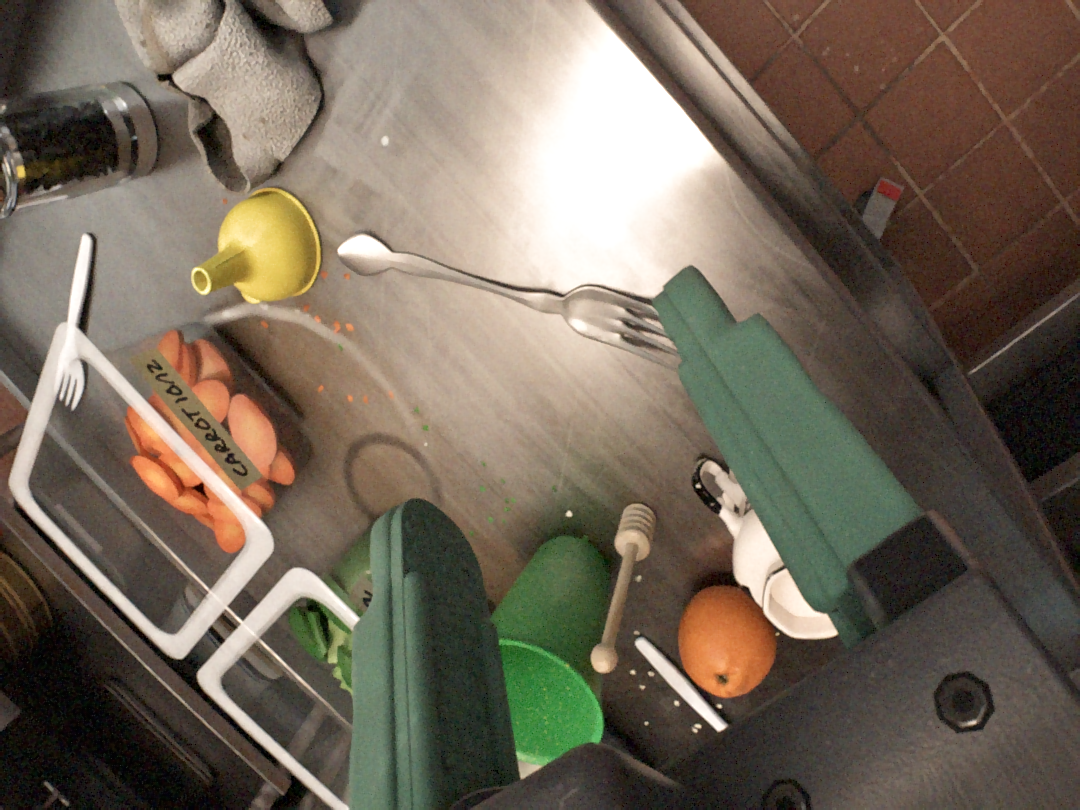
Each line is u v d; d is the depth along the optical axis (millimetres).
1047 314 830
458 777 108
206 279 343
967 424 548
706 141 300
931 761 51
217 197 392
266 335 423
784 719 61
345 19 326
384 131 344
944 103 968
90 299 461
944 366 630
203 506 449
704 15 1022
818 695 60
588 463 389
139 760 1574
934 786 50
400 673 114
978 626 55
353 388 419
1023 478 473
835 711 59
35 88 401
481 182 340
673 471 374
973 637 55
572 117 313
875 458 80
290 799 1906
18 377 503
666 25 585
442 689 119
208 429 371
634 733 471
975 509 330
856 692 58
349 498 460
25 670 1615
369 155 352
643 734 469
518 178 333
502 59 312
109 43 371
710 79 592
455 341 383
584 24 295
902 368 316
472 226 351
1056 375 818
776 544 85
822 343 321
